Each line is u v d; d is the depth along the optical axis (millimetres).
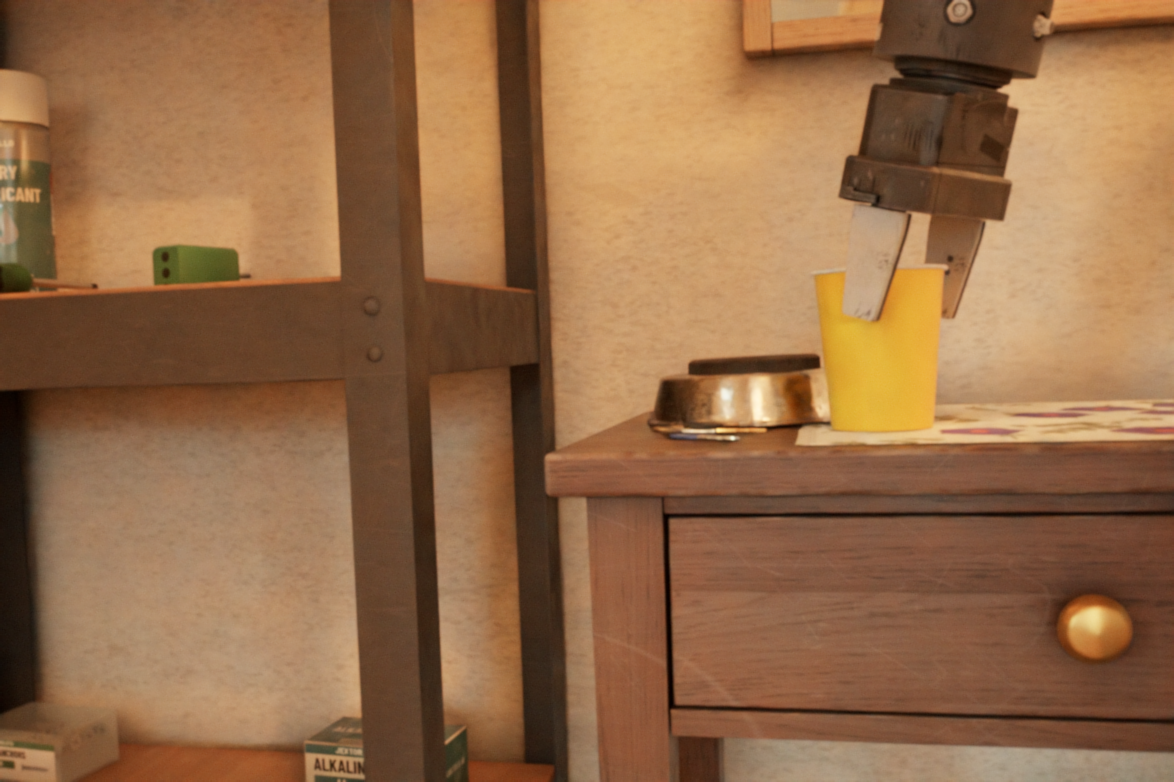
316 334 643
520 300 871
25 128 957
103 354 673
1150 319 869
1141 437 573
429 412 665
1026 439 586
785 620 615
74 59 1055
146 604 1069
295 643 1038
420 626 642
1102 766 894
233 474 1042
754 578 617
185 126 1034
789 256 925
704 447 618
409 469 633
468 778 922
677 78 937
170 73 1035
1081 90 871
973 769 915
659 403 774
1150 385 872
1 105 946
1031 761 905
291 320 646
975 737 597
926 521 596
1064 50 872
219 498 1047
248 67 1018
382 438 636
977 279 895
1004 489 568
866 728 609
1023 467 565
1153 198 864
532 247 949
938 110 592
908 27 598
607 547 631
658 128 942
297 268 1018
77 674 1089
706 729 627
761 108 923
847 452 583
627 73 945
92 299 673
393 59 624
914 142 601
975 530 591
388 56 623
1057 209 879
